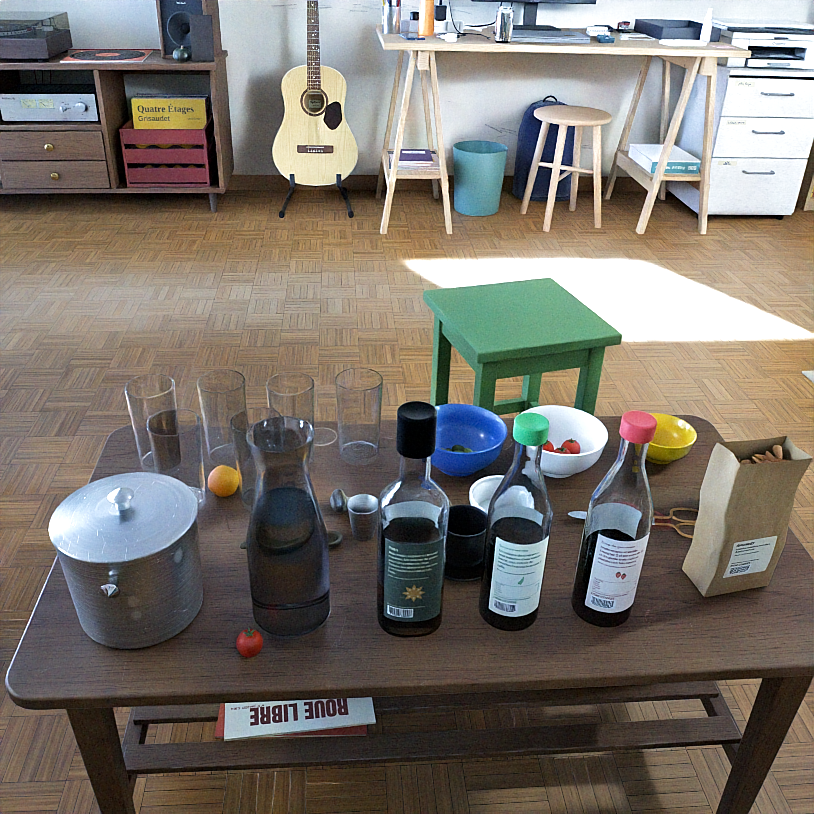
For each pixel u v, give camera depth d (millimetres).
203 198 3718
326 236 3307
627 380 2317
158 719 1138
